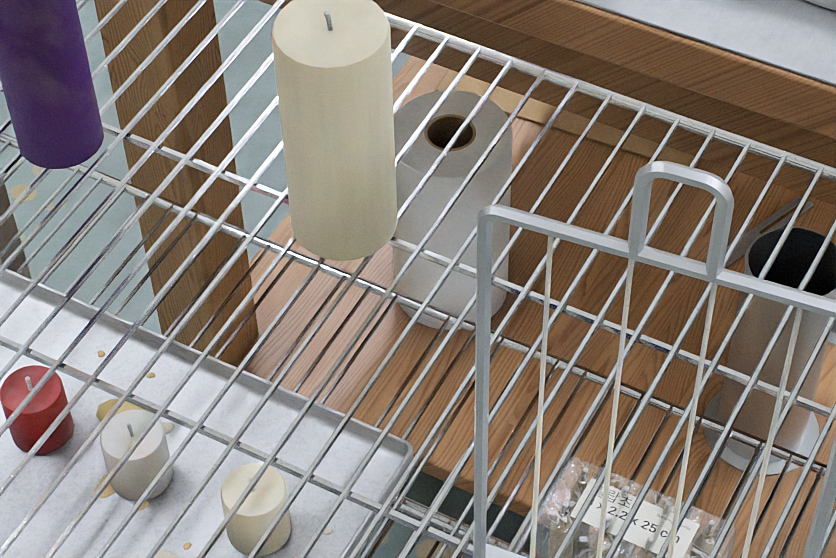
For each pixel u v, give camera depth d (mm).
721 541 906
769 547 903
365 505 928
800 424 1696
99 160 1079
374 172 979
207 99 1551
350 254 1020
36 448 948
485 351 721
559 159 1986
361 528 1217
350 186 978
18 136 1066
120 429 1232
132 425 1234
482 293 693
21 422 1248
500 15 1205
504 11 1200
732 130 1241
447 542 913
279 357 1818
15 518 1247
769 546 903
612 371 973
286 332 1839
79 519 921
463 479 1727
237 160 2262
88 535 1237
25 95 1029
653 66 1170
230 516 919
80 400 1309
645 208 625
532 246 1906
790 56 1125
